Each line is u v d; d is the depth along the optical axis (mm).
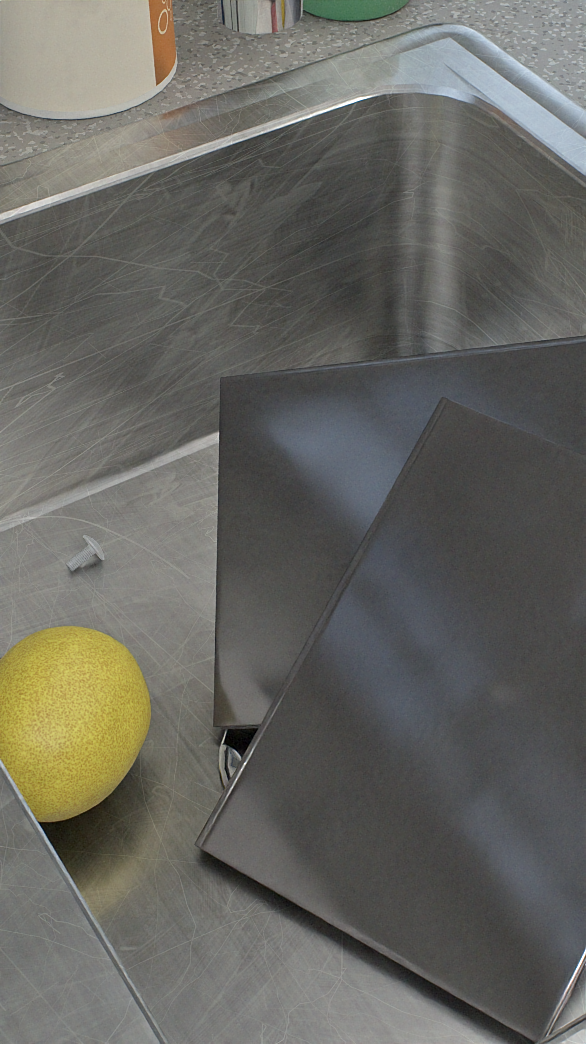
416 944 698
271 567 796
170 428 919
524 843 699
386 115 872
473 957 690
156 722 799
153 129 837
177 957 711
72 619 845
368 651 747
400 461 786
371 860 715
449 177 888
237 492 811
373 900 710
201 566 868
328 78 869
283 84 863
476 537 750
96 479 910
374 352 964
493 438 763
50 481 896
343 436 799
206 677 817
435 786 718
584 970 703
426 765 722
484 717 722
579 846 692
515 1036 683
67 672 725
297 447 806
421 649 740
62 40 820
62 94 841
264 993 699
